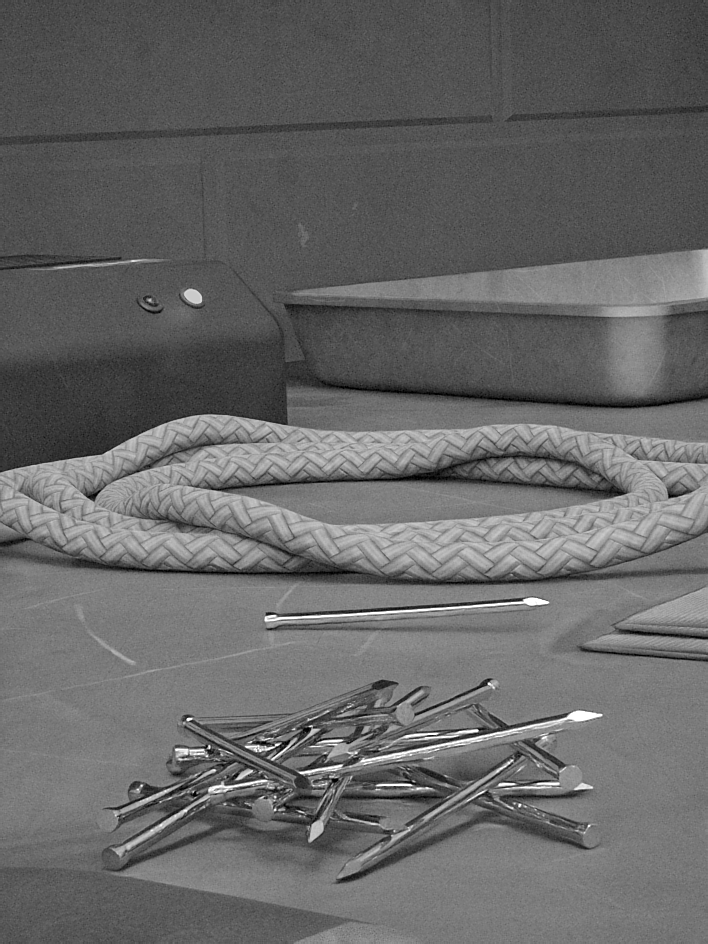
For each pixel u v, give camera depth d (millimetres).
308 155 1288
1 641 635
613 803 474
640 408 1050
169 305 964
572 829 448
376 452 875
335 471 876
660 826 458
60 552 759
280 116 1273
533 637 619
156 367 944
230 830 465
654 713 540
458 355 1097
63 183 1181
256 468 870
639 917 408
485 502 824
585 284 1303
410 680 578
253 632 636
